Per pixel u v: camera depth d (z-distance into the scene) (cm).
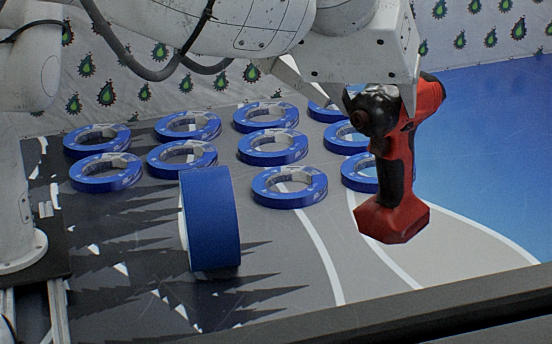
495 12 214.7
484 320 30.5
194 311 140.3
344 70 100.9
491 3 213.8
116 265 152.8
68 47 194.7
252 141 186.0
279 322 30.1
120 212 168.0
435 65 215.0
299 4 81.9
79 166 180.7
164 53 199.7
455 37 214.2
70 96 197.7
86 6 64.8
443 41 213.8
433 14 211.3
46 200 173.8
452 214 159.8
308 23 83.6
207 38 78.7
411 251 150.6
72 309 142.8
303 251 152.8
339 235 156.3
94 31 195.0
